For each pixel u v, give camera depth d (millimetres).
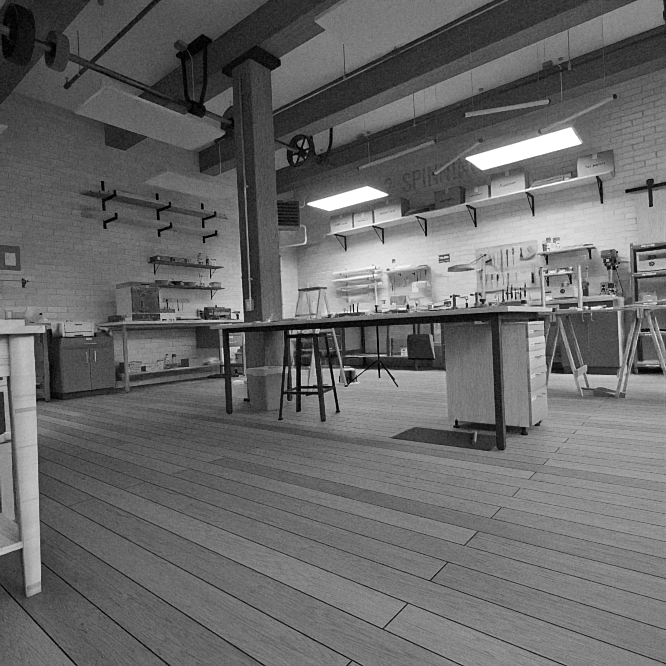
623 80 5079
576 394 3928
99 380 5439
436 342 6841
